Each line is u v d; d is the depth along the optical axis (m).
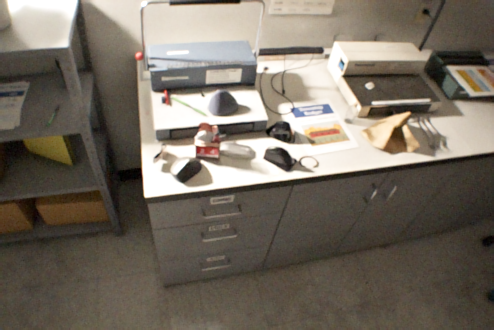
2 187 1.534
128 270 1.859
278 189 1.283
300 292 1.896
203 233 1.402
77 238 1.931
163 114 1.263
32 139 1.587
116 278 1.822
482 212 2.078
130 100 1.757
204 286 1.858
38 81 1.457
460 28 1.867
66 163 1.656
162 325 1.703
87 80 1.491
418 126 1.490
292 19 1.614
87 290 1.758
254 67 1.353
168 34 1.529
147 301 1.769
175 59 1.310
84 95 1.431
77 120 1.283
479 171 1.597
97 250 1.904
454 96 1.633
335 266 2.015
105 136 1.799
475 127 1.543
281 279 1.933
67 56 1.075
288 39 1.697
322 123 1.422
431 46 1.930
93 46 1.478
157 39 1.534
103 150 1.741
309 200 1.399
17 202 1.647
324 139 1.367
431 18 1.676
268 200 1.326
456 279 2.033
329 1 1.574
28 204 1.801
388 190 1.501
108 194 1.666
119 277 1.827
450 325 1.848
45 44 1.046
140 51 1.559
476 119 1.582
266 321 1.778
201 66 1.299
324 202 1.442
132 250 1.933
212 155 1.224
